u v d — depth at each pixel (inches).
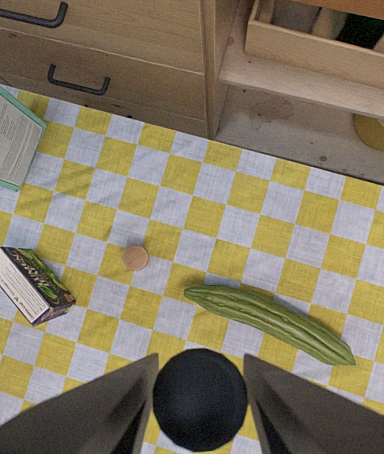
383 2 15.45
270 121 42.52
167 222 18.18
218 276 17.82
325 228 17.60
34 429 3.00
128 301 18.05
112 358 17.92
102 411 3.38
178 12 20.35
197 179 18.22
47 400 3.57
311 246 17.59
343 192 17.66
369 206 17.52
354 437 2.87
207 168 18.22
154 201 18.30
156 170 18.40
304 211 17.73
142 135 18.57
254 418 4.82
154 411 4.50
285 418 3.55
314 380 17.17
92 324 18.10
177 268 17.99
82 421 3.17
